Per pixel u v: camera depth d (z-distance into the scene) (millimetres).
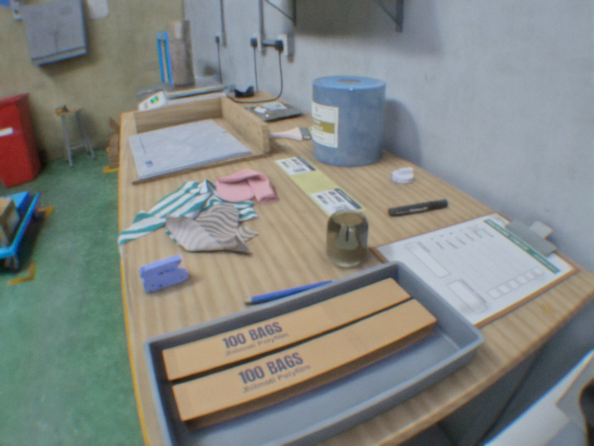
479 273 533
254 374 368
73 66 3421
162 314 485
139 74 3820
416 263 564
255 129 994
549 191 601
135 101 3945
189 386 352
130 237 652
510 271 531
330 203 747
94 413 1185
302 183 835
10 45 2982
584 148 510
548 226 618
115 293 1825
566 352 607
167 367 372
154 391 328
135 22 3513
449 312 421
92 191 2961
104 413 1192
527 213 663
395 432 328
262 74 1865
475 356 403
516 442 377
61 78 3415
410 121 938
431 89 834
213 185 781
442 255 579
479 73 686
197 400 337
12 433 1064
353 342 403
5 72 3073
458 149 806
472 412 918
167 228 673
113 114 3895
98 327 1602
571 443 340
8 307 1667
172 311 491
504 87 638
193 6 3162
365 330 418
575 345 586
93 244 2237
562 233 589
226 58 2442
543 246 568
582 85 482
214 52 2731
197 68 3534
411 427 333
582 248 551
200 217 654
